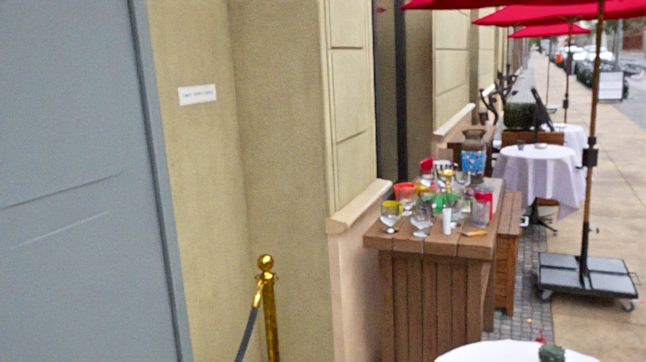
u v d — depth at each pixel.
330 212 1.991
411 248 1.996
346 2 2.056
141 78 1.558
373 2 3.143
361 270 2.292
